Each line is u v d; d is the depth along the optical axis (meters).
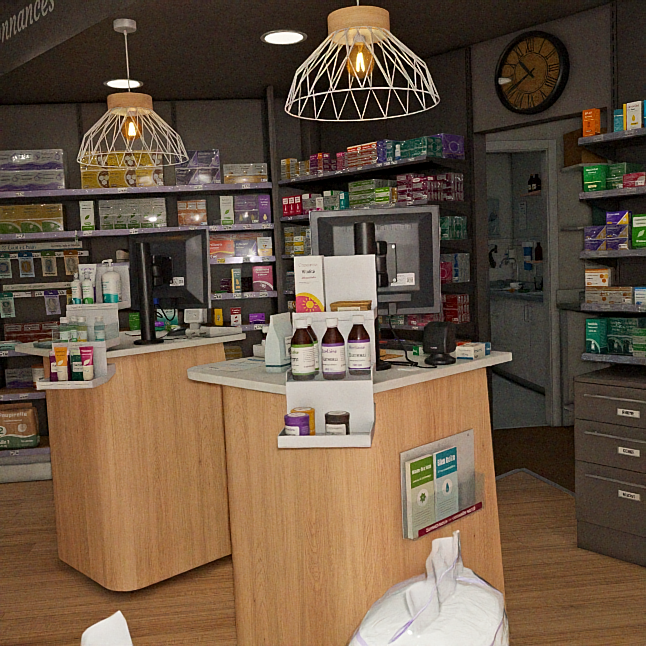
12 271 4.936
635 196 3.153
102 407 2.893
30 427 4.677
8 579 3.200
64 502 3.212
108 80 4.347
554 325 5.388
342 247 2.158
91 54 3.809
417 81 4.225
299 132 5.093
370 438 1.656
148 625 2.736
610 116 3.411
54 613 2.865
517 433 5.307
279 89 4.794
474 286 4.059
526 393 6.738
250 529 2.238
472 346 2.190
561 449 4.839
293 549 2.094
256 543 2.222
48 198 4.747
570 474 4.304
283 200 4.697
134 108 3.289
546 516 3.654
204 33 3.544
